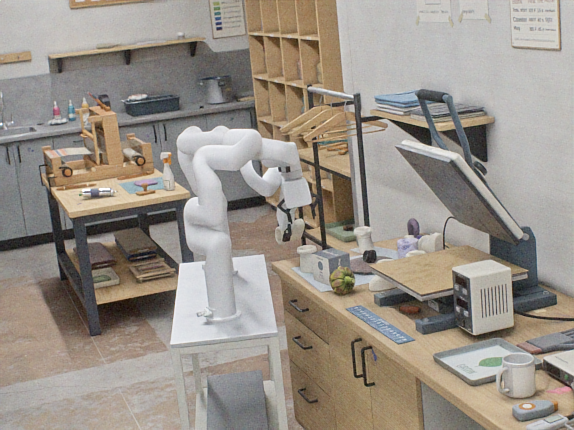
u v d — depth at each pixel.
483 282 3.015
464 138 3.173
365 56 4.625
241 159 3.439
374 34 4.493
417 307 3.354
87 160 7.004
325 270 3.738
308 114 4.575
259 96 8.359
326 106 4.590
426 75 4.091
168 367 5.292
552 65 3.256
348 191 7.062
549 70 3.276
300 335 4.024
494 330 3.062
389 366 3.203
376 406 3.369
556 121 3.288
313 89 4.606
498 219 3.175
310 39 6.945
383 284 3.624
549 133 3.337
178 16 8.698
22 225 8.015
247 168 3.896
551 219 3.412
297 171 3.826
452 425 3.104
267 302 3.685
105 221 8.234
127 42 8.593
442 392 2.791
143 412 4.768
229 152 3.414
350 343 3.501
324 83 6.852
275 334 3.380
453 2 3.786
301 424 4.218
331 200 7.462
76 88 8.515
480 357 2.938
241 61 8.955
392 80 4.399
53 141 7.975
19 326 6.190
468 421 3.122
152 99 8.597
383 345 3.137
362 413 3.507
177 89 8.808
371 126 4.543
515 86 3.482
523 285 3.390
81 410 4.862
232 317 3.531
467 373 2.837
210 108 8.330
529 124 3.440
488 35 3.592
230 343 3.378
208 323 3.525
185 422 3.428
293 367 4.188
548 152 3.361
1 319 6.359
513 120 3.531
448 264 3.398
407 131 4.100
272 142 3.662
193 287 3.953
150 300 6.437
